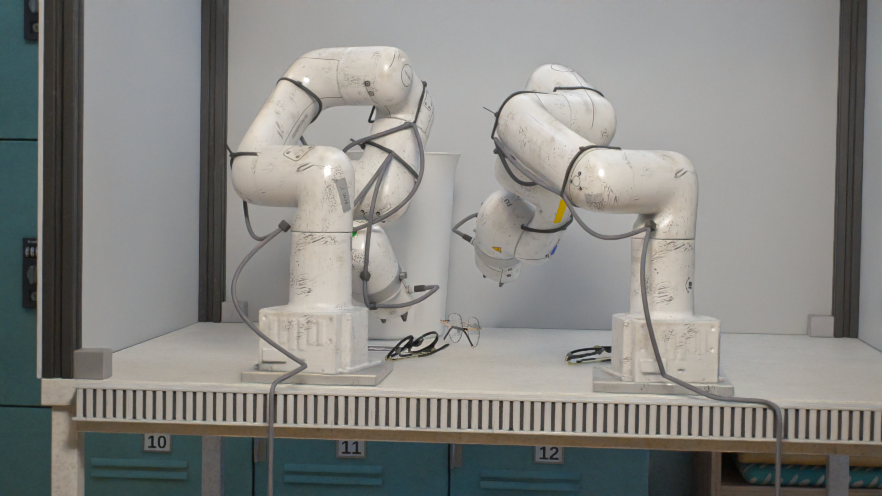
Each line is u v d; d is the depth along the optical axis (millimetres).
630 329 2045
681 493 3623
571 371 2256
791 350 2588
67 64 2066
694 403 1980
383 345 2563
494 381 2131
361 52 2244
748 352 2546
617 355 2075
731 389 2018
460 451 3198
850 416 1968
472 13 2885
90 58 2262
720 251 2862
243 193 2161
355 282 2221
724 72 2849
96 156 2298
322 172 2101
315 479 3221
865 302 2742
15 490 3269
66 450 2096
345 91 2250
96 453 3253
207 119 2896
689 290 2080
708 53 2851
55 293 2087
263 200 2154
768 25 2839
